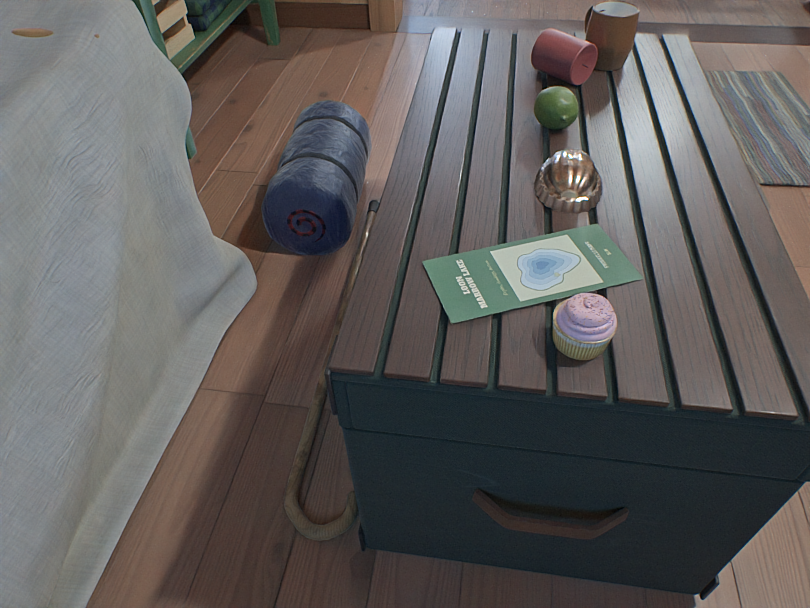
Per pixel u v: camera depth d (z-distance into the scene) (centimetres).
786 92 193.0
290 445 105.5
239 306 128.9
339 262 140.4
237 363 119.3
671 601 85.6
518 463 65.5
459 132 89.9
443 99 99.4
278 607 86.4
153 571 90.5
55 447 78.8
